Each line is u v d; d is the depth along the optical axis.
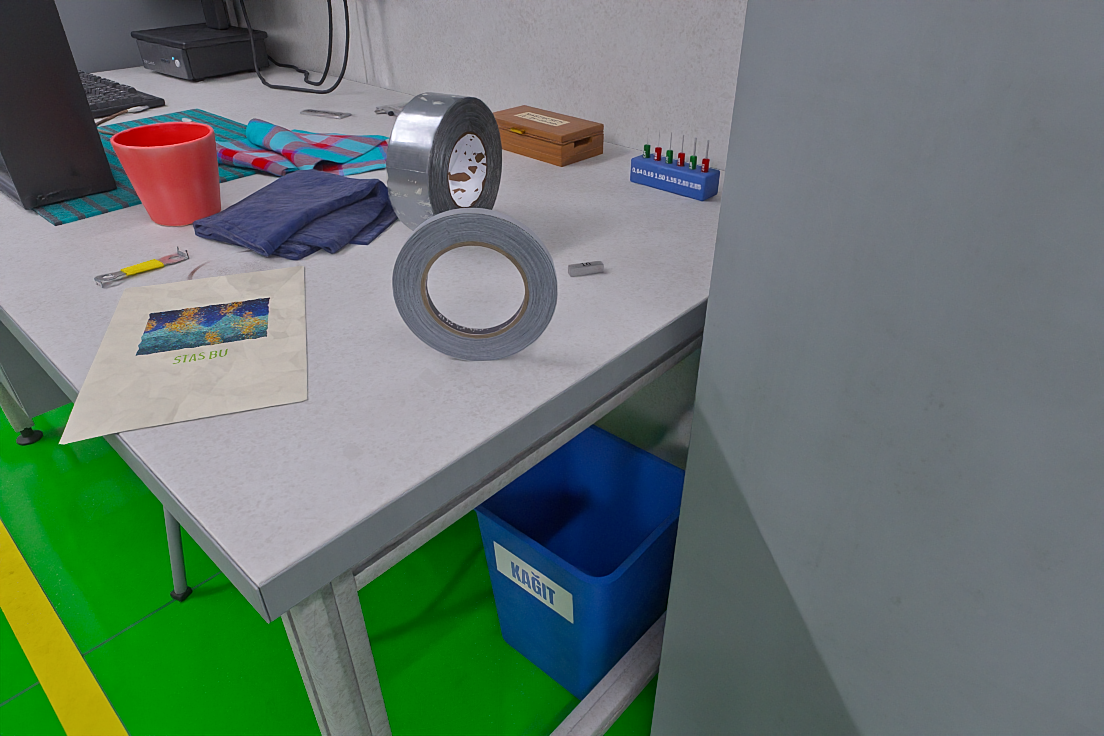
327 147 1.040
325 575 0.421
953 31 0.384
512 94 1.210
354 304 0.657
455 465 0.474
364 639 0.491
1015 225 0.402
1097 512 0.436
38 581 1.362
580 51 1.077
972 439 0.470
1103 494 0.429
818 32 0.431
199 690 1.172
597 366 0.568
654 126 1.042
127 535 1.461
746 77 0.473
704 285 0.687
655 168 0.905
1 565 1.395
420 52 1.325
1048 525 0.460
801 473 0.580
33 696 1.164
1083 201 0.376
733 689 0.767
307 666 0.494
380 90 1.411
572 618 1.025
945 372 0.464
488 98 1.253
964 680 0.555
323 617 0.451
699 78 0.962
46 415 1.805
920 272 0.449
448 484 0.476
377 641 1.249
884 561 0.560
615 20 1.013
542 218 0.834
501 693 1.166
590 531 1.316
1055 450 0.438
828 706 0.675
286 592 0.402
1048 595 0.479
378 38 1.392
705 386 0.613
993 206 0.405
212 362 0.572
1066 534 0.454
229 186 0.933
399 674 1.195
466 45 1.236
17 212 0.857
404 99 1.345
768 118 0.475
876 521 0.550
